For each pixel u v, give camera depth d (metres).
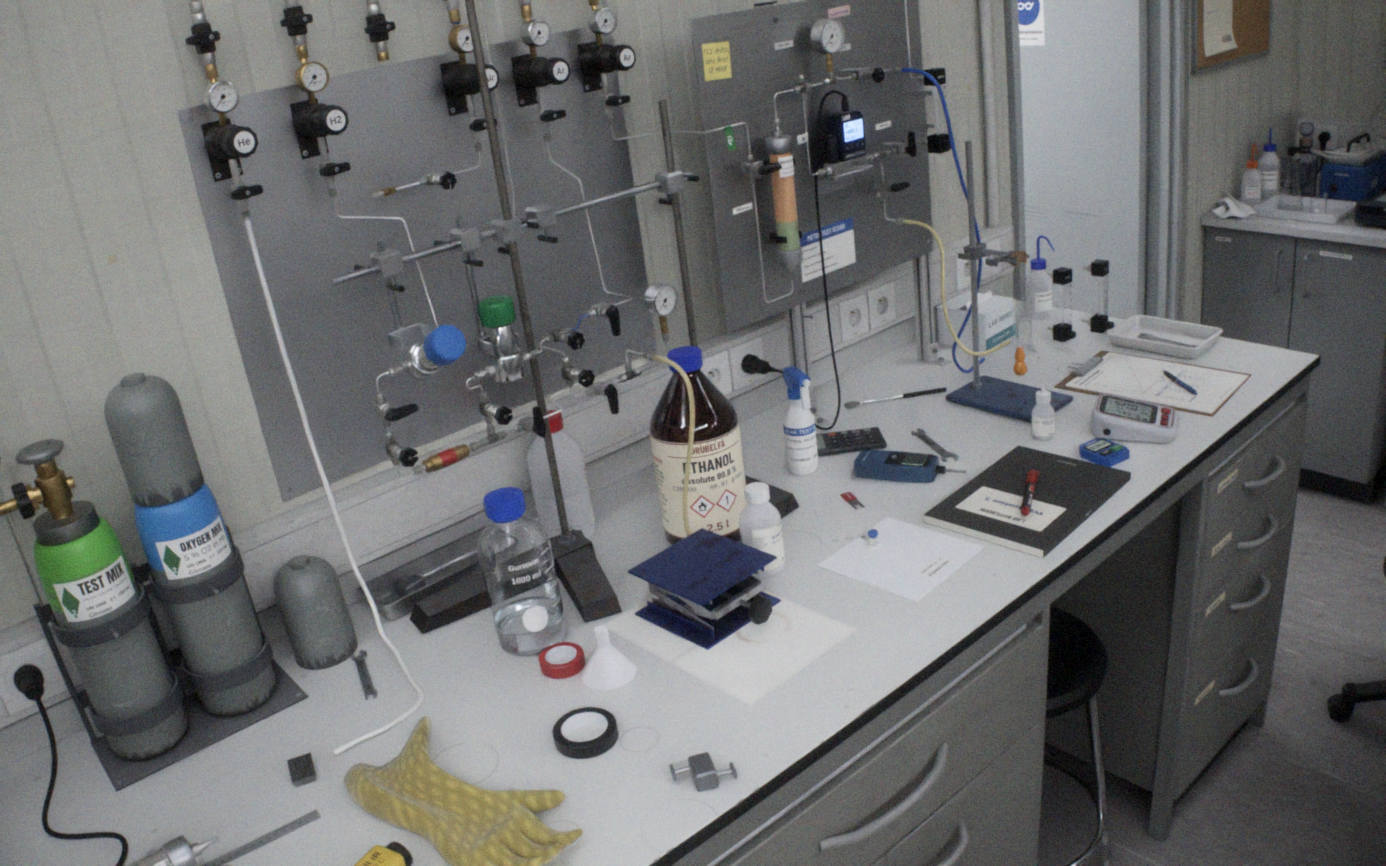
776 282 1.996
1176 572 1.985
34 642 1.395
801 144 1.956
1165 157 3.189
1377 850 2.080
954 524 1.683
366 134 1.587
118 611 1.328
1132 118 3.197
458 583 1.693
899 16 2.043
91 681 1.345
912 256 2.227
